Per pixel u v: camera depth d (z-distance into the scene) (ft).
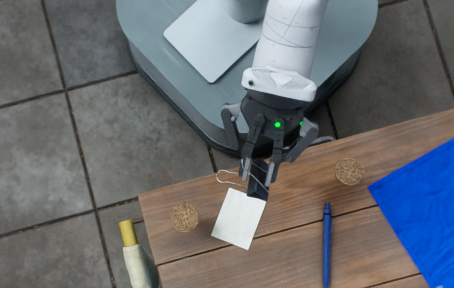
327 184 4.708
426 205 4.685
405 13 7.362
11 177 7.175
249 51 6.302
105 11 7.375
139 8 6.353
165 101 7.262
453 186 4.699
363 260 4.648
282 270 4.642
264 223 4.678
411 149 4.733
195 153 7.195
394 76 7.281
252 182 4.075
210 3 6.322
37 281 7.052
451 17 7.353
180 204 4.518
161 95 7.187
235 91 6.259
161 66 6.289
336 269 4.641
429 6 7.367
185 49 6.273
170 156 7.193
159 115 7.244
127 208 7.134
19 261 7.076
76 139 7.225
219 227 4.669
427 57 7.305
